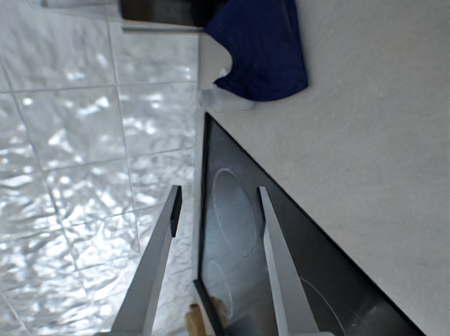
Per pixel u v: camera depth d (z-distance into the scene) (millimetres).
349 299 301
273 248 131
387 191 219
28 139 463
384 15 196
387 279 235
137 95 503
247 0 317
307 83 267
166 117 552
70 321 762
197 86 549
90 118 488
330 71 248
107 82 468
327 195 280
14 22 374
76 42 418
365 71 217
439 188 184
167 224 143
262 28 318
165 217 147
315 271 345
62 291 687
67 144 495
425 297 207
